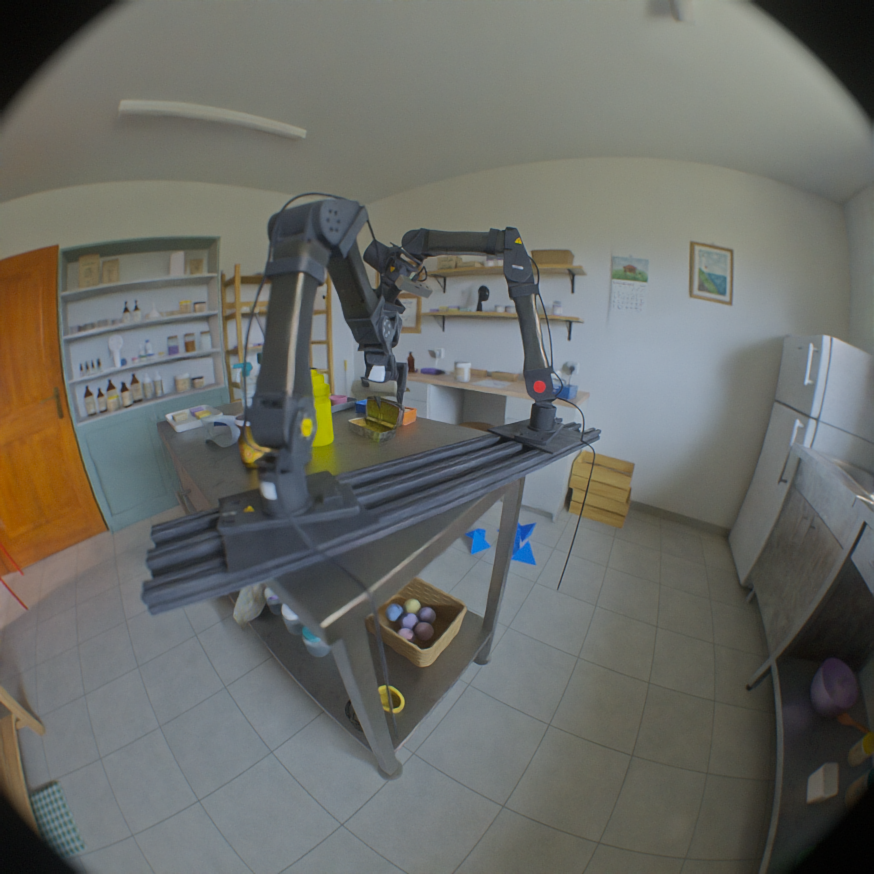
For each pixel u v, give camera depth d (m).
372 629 0.909
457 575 1.515
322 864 0.323
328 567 0.344
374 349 0.588
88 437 1.236
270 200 2.044
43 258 0.668
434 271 2.250
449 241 0.605
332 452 0.677
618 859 0.273
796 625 0.524
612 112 0.890
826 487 0.603
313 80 0.785
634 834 0.334
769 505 1.080
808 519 0.695
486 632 0.954
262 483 0.342
